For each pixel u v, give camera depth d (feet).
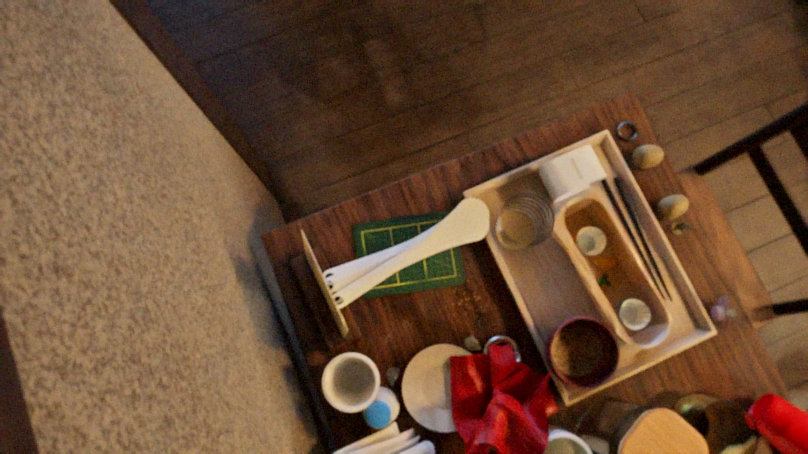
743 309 3.128
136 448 1.154
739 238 5.556
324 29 5.983
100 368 1.138
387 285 3.130
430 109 5.805
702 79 5.901
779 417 2.809
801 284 5.466
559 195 3.037
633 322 3.072
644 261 3.149
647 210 3.172
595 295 2.904
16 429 0.759
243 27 5.980
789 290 5.454
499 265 3.100
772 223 5.590
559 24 6.015
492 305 3.124
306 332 3.086
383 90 5.845
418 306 3.120
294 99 5.818
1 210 1.010
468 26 6.001
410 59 5.918
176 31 5.970
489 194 3.232
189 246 2.080
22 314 0.956
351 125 5.764
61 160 1.323
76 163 1.398
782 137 5.775
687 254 3.189
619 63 5.929
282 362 2.895
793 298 5.438
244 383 2.091
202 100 3.460
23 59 1.323
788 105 5.848
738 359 3.072
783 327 5.380
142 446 1.181
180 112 2.803
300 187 5.627
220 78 5.861
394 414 2.760
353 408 2.636
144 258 1.602
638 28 6.014
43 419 0.903
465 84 5.865
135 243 1.579
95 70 1.798
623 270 3.129
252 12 6.016
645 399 3.027
